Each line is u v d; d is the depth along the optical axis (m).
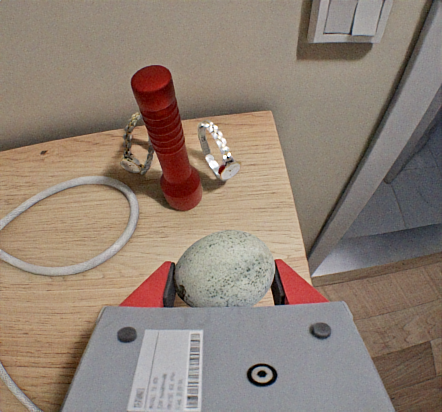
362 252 1.226
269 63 0.334
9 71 0.291
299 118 0.418
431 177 1.365
